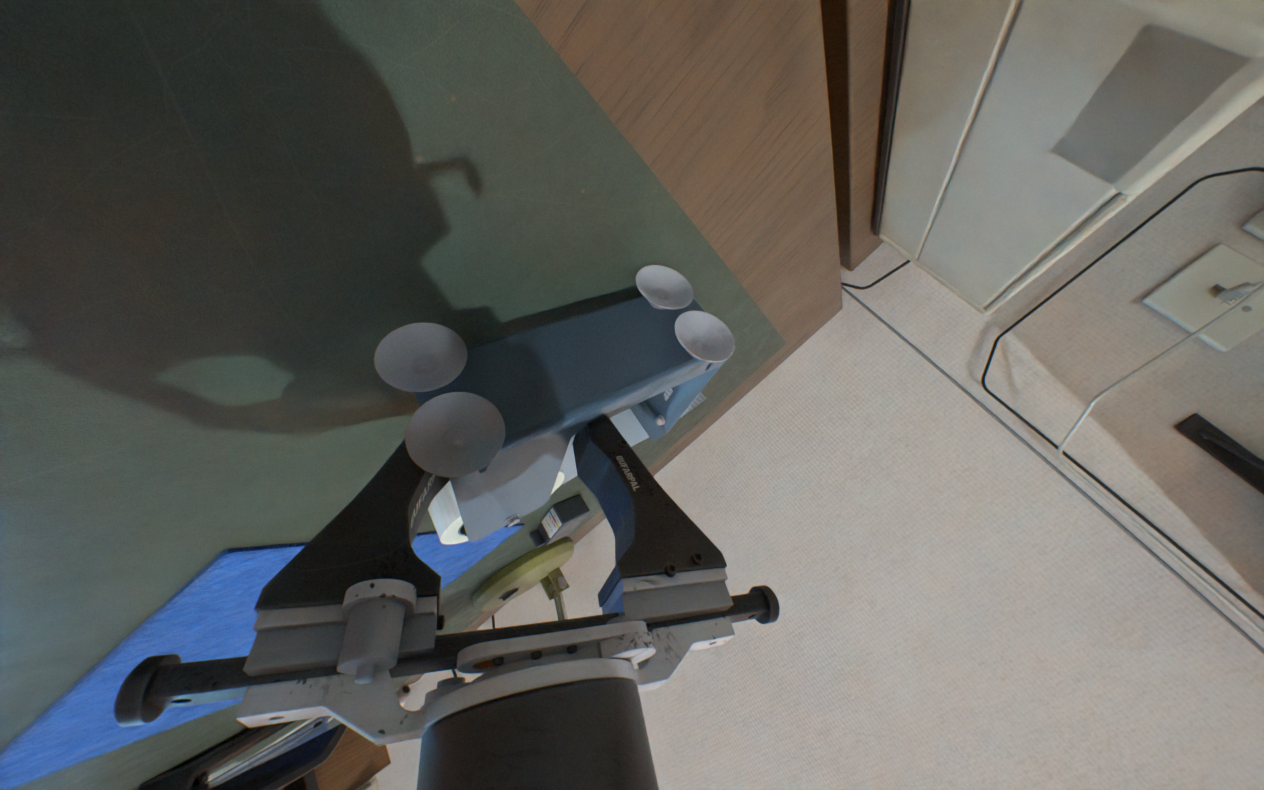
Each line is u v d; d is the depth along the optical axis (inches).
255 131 3.28
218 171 3.33
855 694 19.66
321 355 5.31
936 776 17.66
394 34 3.33
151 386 4.30
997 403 17.97
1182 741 14.02
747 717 22.16
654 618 4.80
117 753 10.95
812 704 20.59
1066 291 17.05
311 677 3.52
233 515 6.57
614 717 3.39
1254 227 14.10
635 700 3.77
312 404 5.83
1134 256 16.00
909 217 13.89
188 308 3.96
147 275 3.56
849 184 13.29
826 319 20.62
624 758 3.21
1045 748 15.93
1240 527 13.86
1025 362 17.58
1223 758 13.46
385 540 4.35
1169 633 14.50
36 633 5.90
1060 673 15.96
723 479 24.28
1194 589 13.98
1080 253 16.91
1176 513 14.74
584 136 5.13
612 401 6.62
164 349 4.11
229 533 6.84
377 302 5.22
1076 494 16.30
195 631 8.36
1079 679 15.65
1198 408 14.70
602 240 6.80
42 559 5.04
